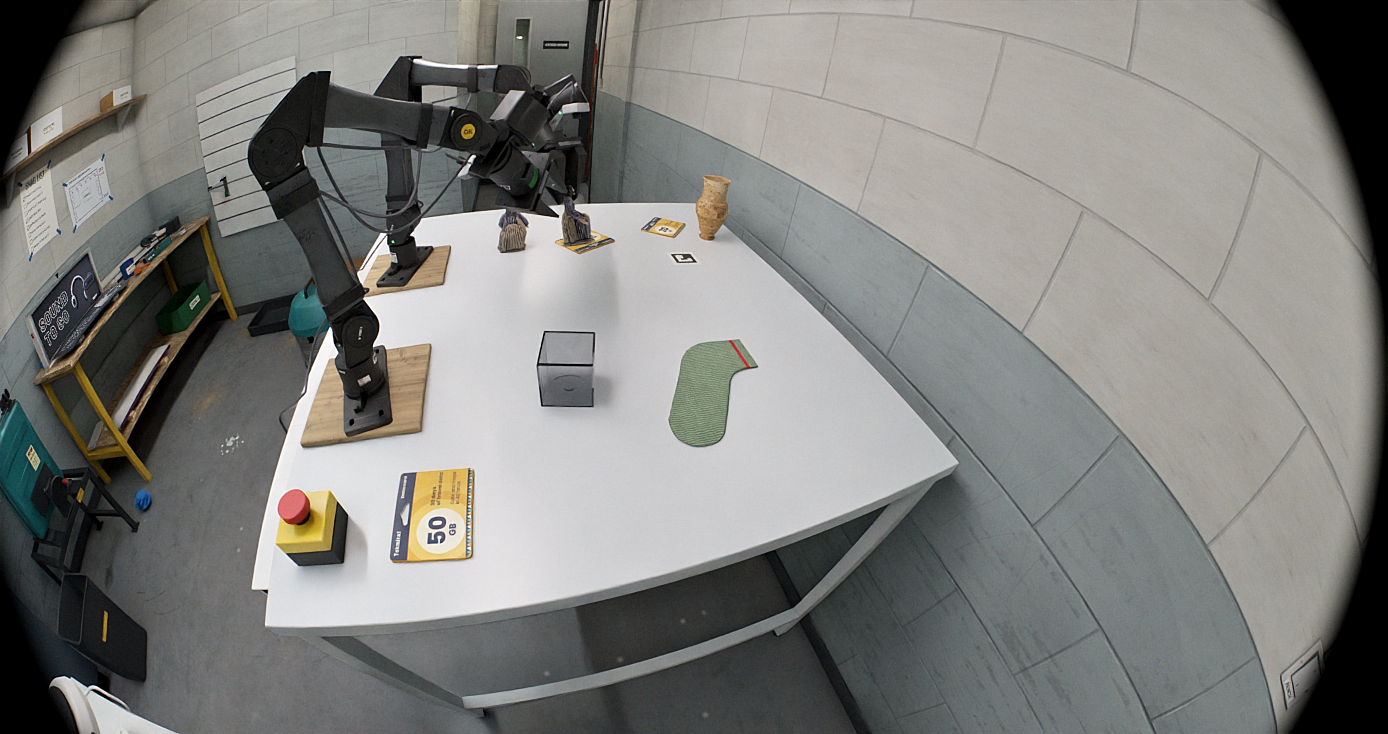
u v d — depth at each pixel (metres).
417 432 0.518
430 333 0.682
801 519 0.503
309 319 1.483
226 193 1.471
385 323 0.688
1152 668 0.254
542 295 0.817
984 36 0.436
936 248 0.668
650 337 0.753
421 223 1.057
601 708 0.962
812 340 0.820
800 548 1.217
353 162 1.836
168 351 1.269
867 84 0.714
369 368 0.509
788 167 1.033
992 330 0.586
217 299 1.768
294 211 0.325
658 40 1.707
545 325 0.741
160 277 1.378
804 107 0.917
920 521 0.772
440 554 0.395
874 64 0.678
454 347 0.663
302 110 0.270
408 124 0.389
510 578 0.396
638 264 0.969
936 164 0.622
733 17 1.096
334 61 1.401
